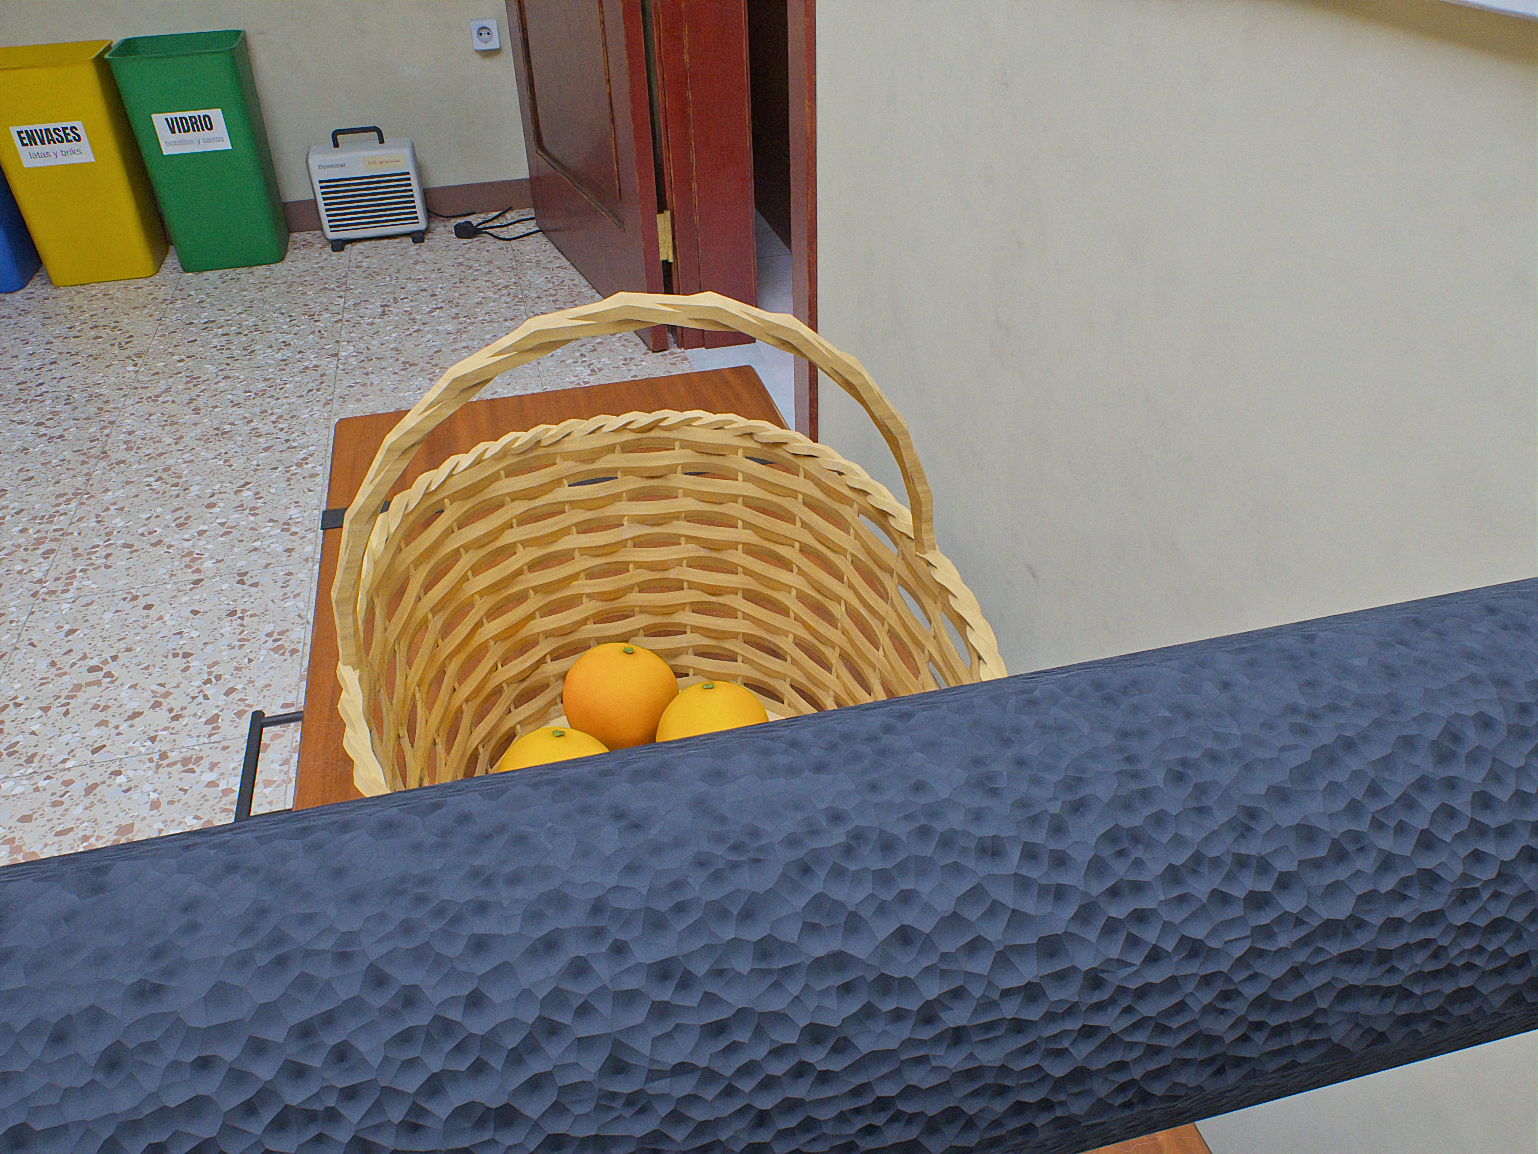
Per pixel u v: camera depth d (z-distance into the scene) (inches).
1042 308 32.10
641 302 19.77
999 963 2.79
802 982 2.72
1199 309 24.94
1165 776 3.00
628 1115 2.62
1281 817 2.99
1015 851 2.88
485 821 2.94
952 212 37.14
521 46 110.07
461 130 123.73
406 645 26.31
